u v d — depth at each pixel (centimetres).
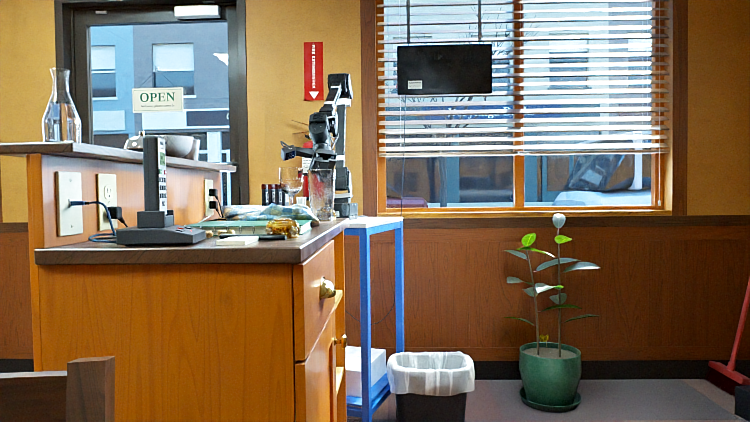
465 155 279.3
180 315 91.6
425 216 279.7
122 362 92.4
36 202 90.7
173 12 290.0
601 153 275.5
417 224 279.5
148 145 95.6
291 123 280.9
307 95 279.8
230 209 149.3
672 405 243.5
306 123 280.6
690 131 272.2
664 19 271.1
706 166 272.5
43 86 286.0
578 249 276.9
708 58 270.4
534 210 285.5
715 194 272.8
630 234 275.2
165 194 99.6
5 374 48.0
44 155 91.3
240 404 91.7
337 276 181.1
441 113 278.2
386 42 278.1
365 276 190.6
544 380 237.8
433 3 278.8
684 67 270.7
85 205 103.4
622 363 277.6
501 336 280.3
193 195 159.4
